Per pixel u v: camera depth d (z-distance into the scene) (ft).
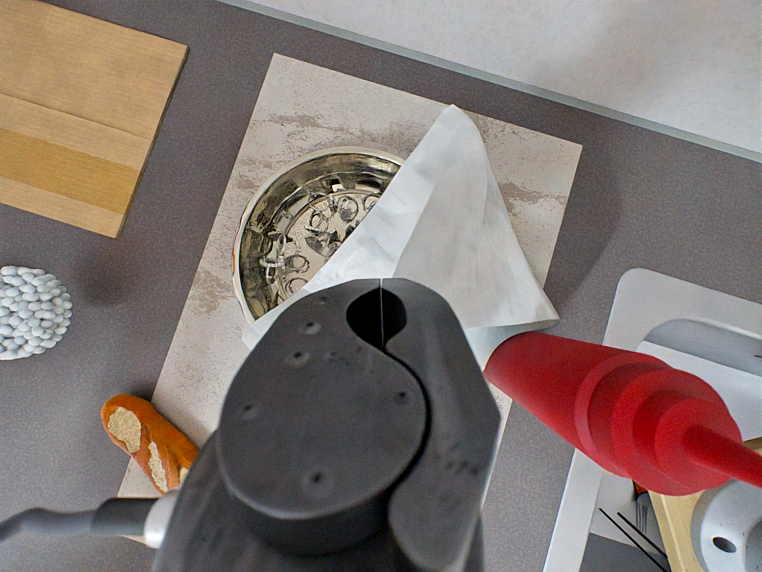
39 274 0.755
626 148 0.966
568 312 0.931
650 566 1.352
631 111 0.948
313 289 0.859
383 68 0.981
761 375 1.477
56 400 0.909
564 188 0.952
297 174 0.856
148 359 0.918
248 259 0.850
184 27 0.988
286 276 0.926
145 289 0.932
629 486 1.492
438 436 0.177
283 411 0.199
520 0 0.737
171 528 0.173
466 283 0.666
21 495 0.891
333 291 0.406
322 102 0.967
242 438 0.180
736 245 0.947
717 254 0.945
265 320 0.789
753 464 0.277
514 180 0.953
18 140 0.949
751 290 0.938
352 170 0.897
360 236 0.830
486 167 0.669
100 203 0.937
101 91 0.960
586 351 0.471
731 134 0.920
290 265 0.929
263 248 0.897
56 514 0.230
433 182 0.801
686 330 1.101
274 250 0.925
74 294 0.930
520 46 0.851
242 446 0.175
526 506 0.894
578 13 0.726
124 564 0.880
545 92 0.966
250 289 0.841
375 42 0.976
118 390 0.912
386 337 0.449
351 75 0.979
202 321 0.921
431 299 0.357
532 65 0.897
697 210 0.954
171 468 0.807
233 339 0.918
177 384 0.909
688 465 0.333
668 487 0.360
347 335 0.283
